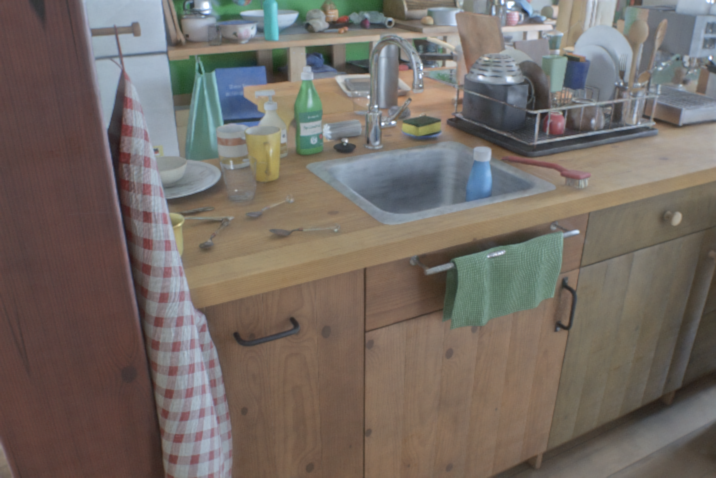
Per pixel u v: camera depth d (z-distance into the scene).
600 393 1.789
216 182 1.459
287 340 1.180
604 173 1.520
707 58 1.879
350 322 1.235
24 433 0.775
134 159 0.760
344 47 4.030
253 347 1.149
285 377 1.212
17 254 0.689
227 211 1.301
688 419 2.008
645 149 1.703
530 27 3.975
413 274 1.264
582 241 1.478
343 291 1.197
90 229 0.717
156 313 0.808
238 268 1.073
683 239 1.684
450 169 1.725
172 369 0.831
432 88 2.408
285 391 1.226
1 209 0.663
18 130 0.641
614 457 1.862
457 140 1.770
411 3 3.922
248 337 1.135
